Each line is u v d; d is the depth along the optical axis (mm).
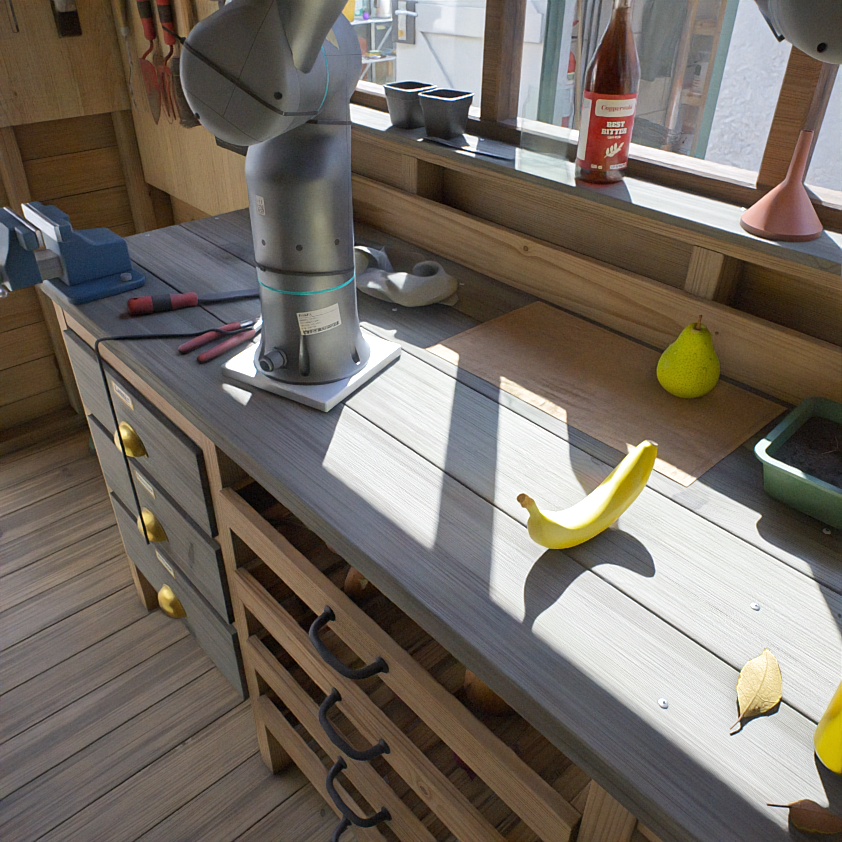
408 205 1371
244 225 1481
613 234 1165
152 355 1042
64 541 2001
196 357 1038
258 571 1153
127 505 1501
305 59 714
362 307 1177
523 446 872
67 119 2097
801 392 938
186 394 958
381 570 707
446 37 3347
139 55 1967
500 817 878
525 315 1156
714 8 4459
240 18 675
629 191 993
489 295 1220
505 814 881
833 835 505
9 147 1968
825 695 596
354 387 965
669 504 789
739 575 704
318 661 1001
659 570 708
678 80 4444
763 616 663
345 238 894
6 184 2037
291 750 1267
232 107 723
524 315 1156
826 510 751
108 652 1703
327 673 989
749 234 862
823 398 863
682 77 4449
